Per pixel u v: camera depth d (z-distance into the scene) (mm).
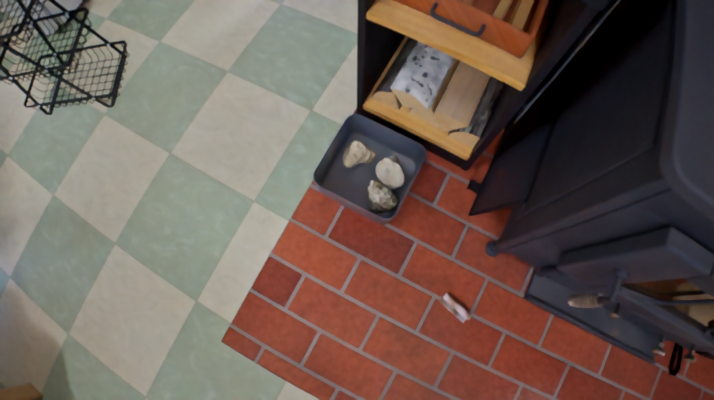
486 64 599
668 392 848
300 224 961
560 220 526
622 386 859
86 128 1021
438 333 896
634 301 557
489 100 892
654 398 845
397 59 944
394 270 934
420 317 906
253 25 1116
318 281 926
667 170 279
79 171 985
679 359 861
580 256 547
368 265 936
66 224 944
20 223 940
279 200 974
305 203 973
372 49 781
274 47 1094
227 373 861
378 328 898
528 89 591
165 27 1117
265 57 1084
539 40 617
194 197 972
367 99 965
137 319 886
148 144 1009
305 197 977
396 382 865
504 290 924
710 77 293
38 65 769
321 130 1025
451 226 964
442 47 611
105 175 983
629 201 381
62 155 998
